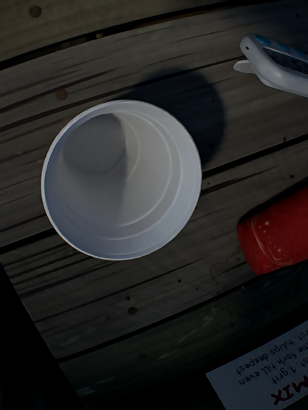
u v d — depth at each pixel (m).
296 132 0.321
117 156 0.277
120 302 0.324
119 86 0.261
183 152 0.186
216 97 0.286
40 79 0.243
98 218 0.209
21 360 1.238
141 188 0.232
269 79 0.234
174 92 0.275
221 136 0.299
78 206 0.209
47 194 0.164
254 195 0.329
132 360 0.353
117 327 0.333
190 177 0.188
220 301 0.360
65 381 0.537
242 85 0.290
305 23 0.287
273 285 0.377
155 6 0.249
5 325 0.528
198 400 0.353
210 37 0.268
